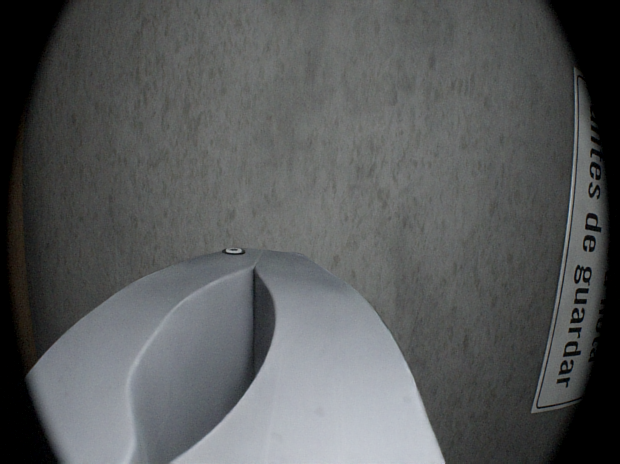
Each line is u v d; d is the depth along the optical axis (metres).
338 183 0.242
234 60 0.230
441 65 0.228
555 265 0.248
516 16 0.220
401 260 0.249
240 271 0.073
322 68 0.230
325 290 0.065
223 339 0.070
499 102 0.230
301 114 0.235
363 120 0.235
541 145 0.234
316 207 0.244
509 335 0.257
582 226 0.239
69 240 0.252
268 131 0.237
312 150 0.238
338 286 0.069
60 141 0.240
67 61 0.230
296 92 0.233
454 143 0.236
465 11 0.221
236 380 0.079
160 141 0.239
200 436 0.064
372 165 0.239
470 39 0.224
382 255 0.249
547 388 0.261
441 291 0.252
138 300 0.052
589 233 0.240
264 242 0.249
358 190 0.242
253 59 0.230
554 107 0.229
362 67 0.229
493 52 0.225
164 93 0.234
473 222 0.244
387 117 0.234
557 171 0.236
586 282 0.246
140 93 0.234
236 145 0.239
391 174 0.240
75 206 0.247
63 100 0.235
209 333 0.064
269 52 0.229
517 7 0.219
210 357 0.066
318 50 0.228
